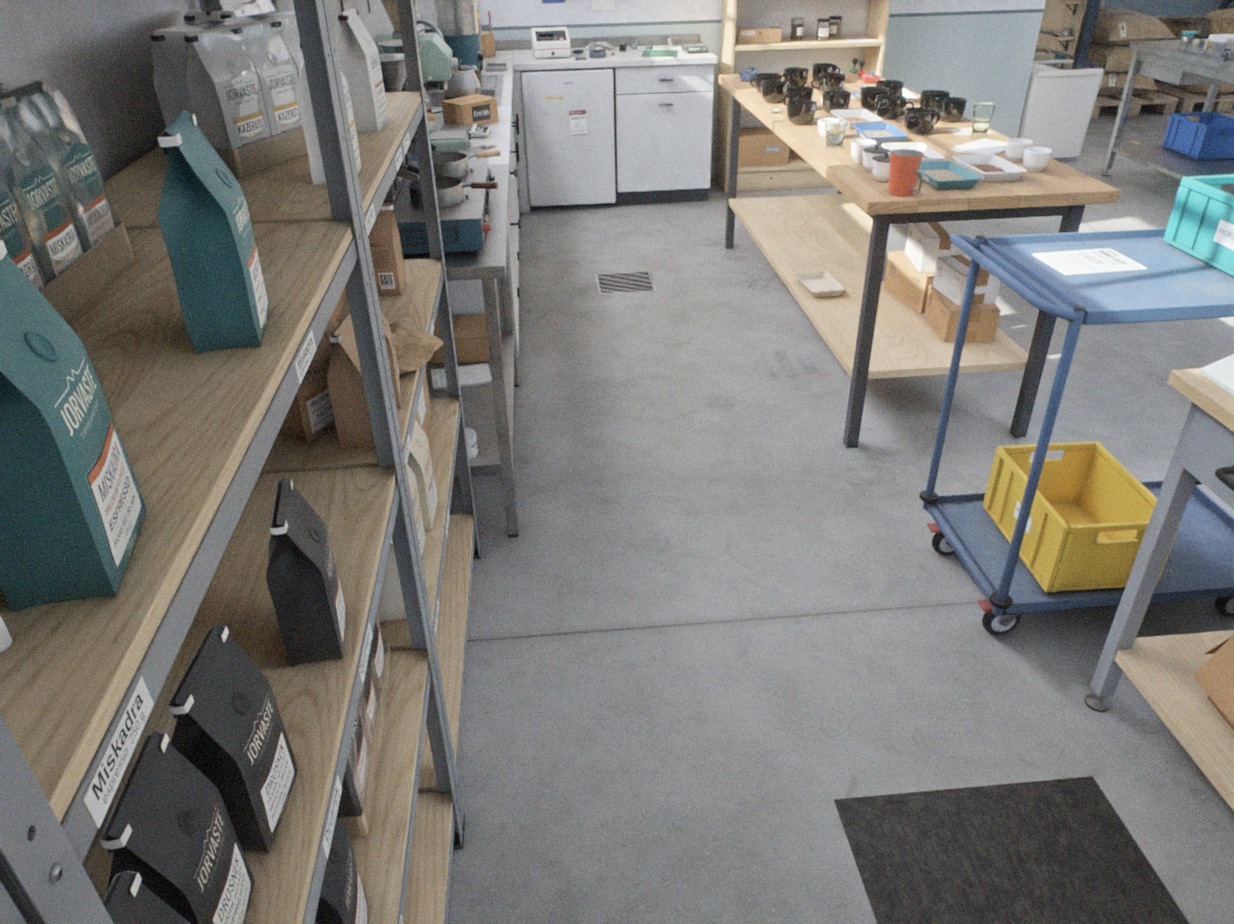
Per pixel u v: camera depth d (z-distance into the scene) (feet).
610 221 18.591
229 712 2.622
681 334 13.677
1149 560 6.439
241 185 4.607
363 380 4.482
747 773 6.787
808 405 11.683
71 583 1.816
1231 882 5.964
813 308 12.011
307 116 4.415
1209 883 5.961
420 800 6.062
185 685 2.505
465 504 8.851
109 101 5.033
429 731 5.811
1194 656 6.824
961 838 6.236
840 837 6.309
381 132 5.624
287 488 3.368
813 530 9.375
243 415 2.506
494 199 9.581
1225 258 6.892
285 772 2.924
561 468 10.505
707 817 6.469
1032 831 6.271
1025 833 6.262
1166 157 19.504
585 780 6.764
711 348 13.228
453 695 6.862
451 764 6.043
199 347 2.853
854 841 6.264
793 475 10.275
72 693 1.624
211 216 2.675
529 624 8.241
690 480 10.231
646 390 12.135
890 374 10.438
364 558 4.072
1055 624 8.097
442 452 7.383
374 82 5.522
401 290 6.852
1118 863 6.054
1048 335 10.183
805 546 9.146
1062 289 6.722
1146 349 12.895
